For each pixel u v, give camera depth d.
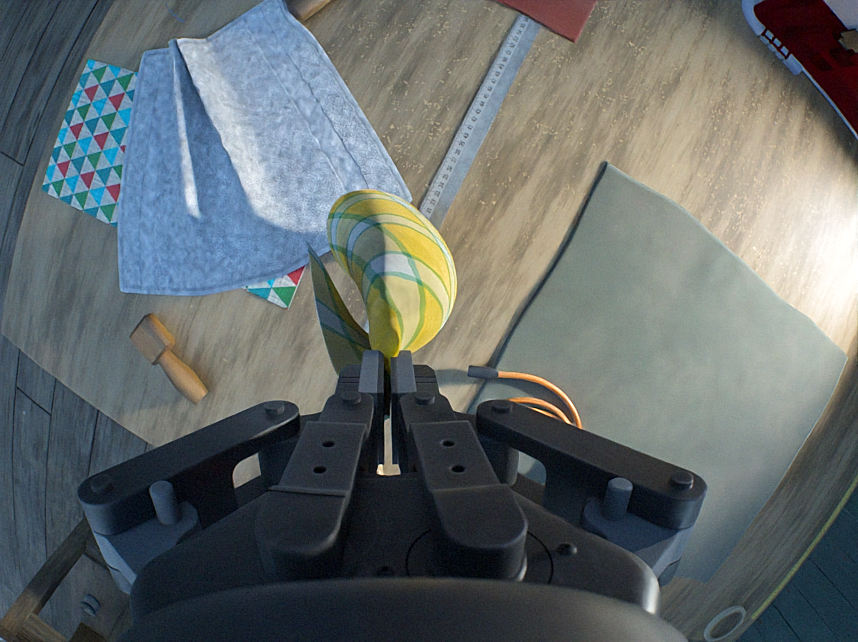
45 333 0.524
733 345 0.563
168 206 0.491
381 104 0.482
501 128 0.493
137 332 0.508
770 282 0.546
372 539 0.073
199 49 0.432
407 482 0.089
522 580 0.064
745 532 0.653
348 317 0.284
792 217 0.525
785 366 0.576
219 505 0.094
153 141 0.470
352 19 0.455
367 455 0.103
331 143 0.485
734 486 0.623
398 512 0.080
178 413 0.558
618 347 0.557
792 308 0.555
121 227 0.493
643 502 0.084
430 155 0.498
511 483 0.118
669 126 0.495
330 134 0.483
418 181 0.504
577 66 0.476
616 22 0.462
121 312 0.523
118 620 1.130
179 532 0.077
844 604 1.184
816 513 0.664
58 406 1.367
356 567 0.066
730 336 0.560
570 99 0.486
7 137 1.115
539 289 0.535
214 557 0.064
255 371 0.548
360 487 0.087
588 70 0.478
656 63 0.475
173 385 0.523
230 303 0.527
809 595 1.406
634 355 0.560
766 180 0.512
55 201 0.482
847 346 0.578
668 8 0.455
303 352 0.544
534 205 0.515
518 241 0.524
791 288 0.549
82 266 0.506
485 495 0.071
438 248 0.328
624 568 0.064
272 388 0.554
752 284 0.544
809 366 0.580
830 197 0.518
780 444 0.610
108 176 0.480
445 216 0.513
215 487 0.092
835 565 1.359
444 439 0.093
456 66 0.474
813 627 1.271
